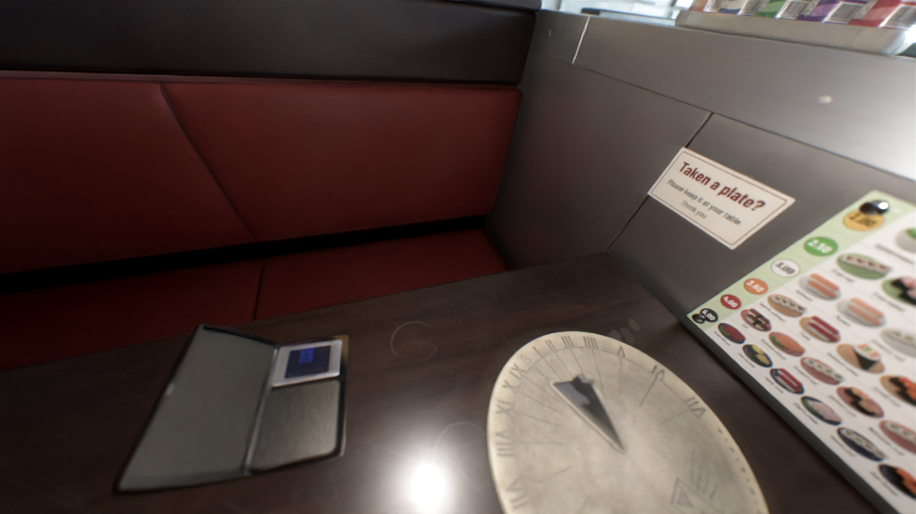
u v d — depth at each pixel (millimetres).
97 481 214
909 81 202
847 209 237
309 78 512
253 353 271
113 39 391
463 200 785
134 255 608
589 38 446
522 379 298
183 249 634
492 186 786
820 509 245
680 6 1048
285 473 228
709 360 344
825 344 263
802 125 253
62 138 425
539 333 349
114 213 525
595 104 471
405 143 604
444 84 572
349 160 593
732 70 291
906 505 236
